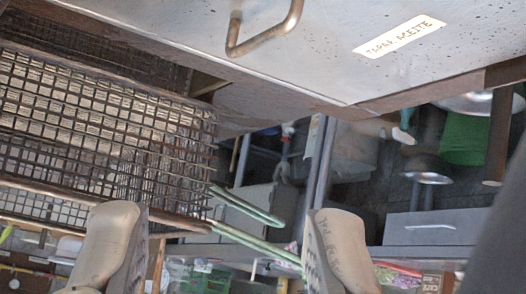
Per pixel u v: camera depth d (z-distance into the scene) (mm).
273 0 604
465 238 2098
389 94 790
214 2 630
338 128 3158
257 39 594
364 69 717
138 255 162
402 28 610
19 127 639
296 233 3213
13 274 5483
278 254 1074
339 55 694
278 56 726
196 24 685
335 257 159
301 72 758
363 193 3695
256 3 616
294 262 1084
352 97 805
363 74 731
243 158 3622
